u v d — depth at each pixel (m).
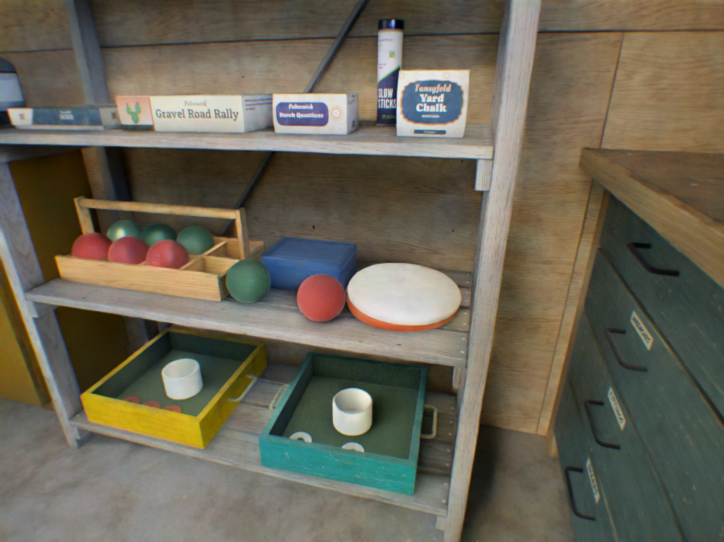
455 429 1.367
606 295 0.915
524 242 1.153
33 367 1.326
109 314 1.598
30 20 1.283
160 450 1.322
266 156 1.217
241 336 1.552
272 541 1.056
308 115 0.811
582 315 1.075
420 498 1.032
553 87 0.994
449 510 0.998
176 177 1.362
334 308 0.915
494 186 0.688
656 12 0.889
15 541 1.047
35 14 1.270
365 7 1.033
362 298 0.953
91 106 1.043
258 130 0.899
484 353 0.811
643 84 0.945
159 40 1.201
